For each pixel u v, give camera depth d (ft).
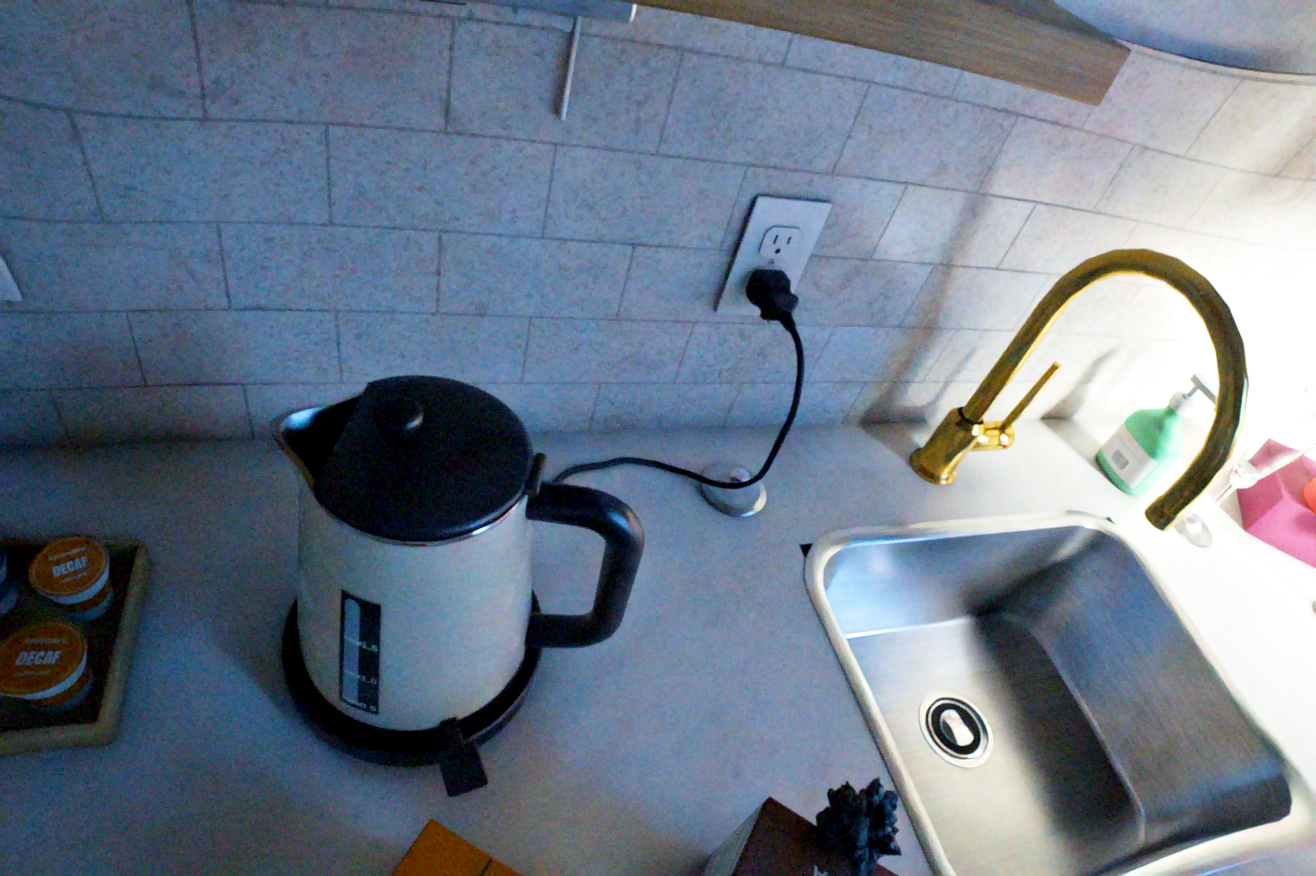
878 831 1.297
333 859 1.480
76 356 1.762
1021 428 3.098
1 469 1.853
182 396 1.951
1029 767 2.674
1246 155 2.308
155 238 1.611
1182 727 2.523
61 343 1.723
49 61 1.315
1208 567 2.801
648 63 1.636
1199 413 3.555
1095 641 2.880
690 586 2.153
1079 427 3.215
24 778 1.425
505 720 1.721
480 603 1.399
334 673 1.496
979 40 0.997
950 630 3.020
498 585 1.411
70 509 1.831
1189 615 2.589
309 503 1.269
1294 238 2.708
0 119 1.364
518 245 1.891
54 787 1.424
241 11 1.330
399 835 1.546
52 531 1.778
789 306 2.067
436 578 1.288
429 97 1.566
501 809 1.633
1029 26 0.996
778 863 1.328
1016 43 1.012
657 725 1.849
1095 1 1.808
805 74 1.750
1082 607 2.937
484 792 1.648
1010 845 2.449
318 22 1.388
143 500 1.908
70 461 1.922
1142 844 2.539
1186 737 2.506
